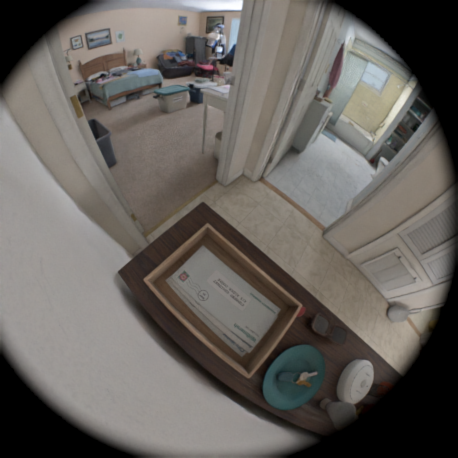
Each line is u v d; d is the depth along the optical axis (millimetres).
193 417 101
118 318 204
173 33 3052
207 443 65
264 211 1443
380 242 874
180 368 215
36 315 68
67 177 402
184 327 288
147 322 301
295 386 213
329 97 2343
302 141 1866
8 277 60
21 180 146
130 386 94
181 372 203
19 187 134
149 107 2500
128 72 2561
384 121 1995
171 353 251
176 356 255
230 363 221
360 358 230
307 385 208
